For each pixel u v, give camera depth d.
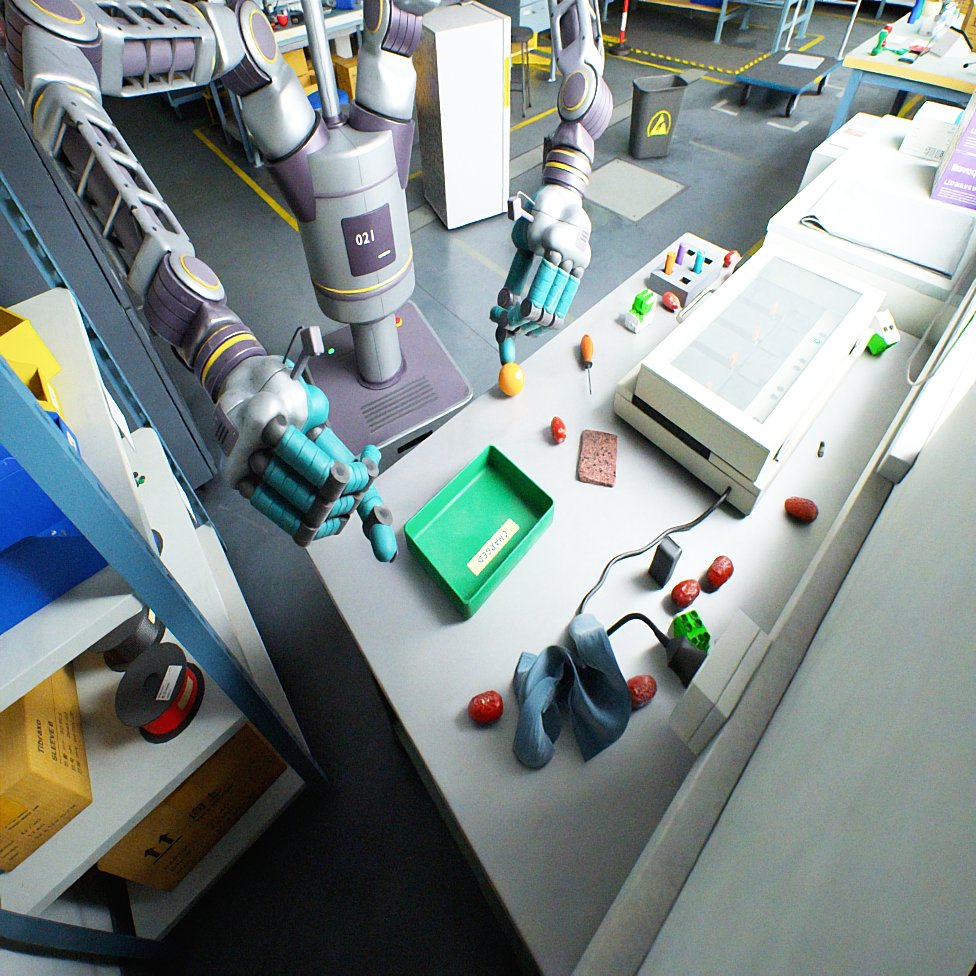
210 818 1.025
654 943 0.316
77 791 0.777
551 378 0.933
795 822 0.206
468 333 2.370
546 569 0.692
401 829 1.188
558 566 0.694
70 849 0.767
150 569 0.611
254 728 1.029
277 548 1.695
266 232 3.140
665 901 0.330
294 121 1.142
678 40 5.352
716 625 0.629
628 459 0.804
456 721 0.579
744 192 3.106
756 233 2.792
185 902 1.030
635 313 0.993
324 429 0.620
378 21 1.152
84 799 0.790
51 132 0.608
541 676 0.565
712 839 0.336
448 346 2.318
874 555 0.394
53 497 0.497
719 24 5.140
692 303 0.882
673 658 0.470
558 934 0.461
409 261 1.488
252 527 1.754
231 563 1.669
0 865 0.735
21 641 0.582
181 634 0.691
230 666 0.791
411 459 0.831
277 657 1.463
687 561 0.687
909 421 0.515
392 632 0.650
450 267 2.747
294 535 0.571
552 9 0.787
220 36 0.964
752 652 0.422
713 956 0.204
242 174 3.748
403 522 0.754
